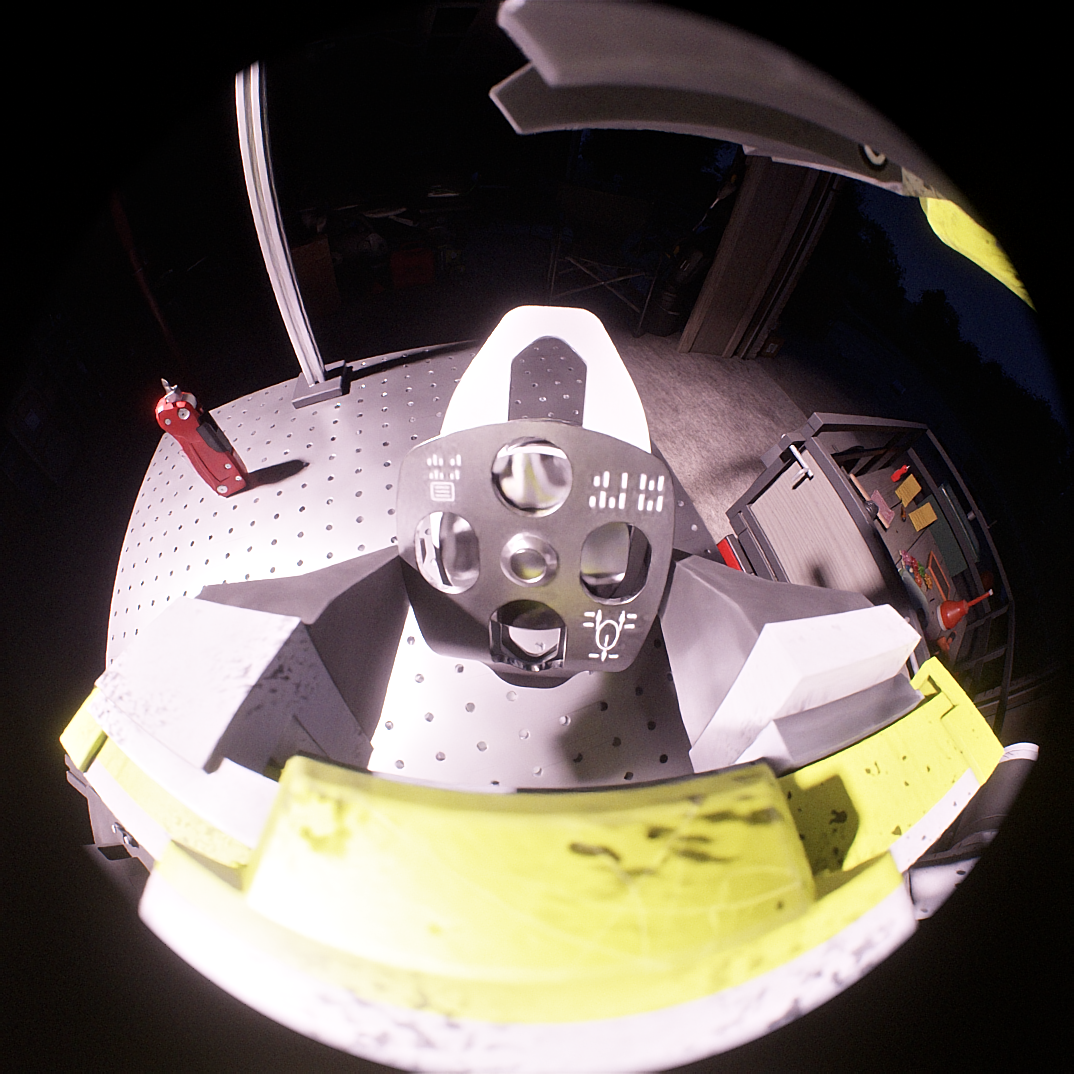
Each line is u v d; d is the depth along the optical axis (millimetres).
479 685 188
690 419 1603
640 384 1698
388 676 72
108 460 1080
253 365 1566
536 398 319
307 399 283
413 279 2111
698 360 1983
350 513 235
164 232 2090
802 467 568
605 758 173
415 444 274
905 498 984
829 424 517
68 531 764
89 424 1081
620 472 69
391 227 3104
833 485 496
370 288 2168
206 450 182
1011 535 3086
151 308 712
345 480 249
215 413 279
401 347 1674
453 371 330
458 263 2032
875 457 956
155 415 1310
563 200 1461
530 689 190
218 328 1915
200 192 2005
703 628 62
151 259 1227
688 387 1766
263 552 209
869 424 584
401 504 77
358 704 57
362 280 2285
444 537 85
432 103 2744
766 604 50
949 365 26493
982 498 2927
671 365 1872
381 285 2202
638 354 1878
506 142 4076
